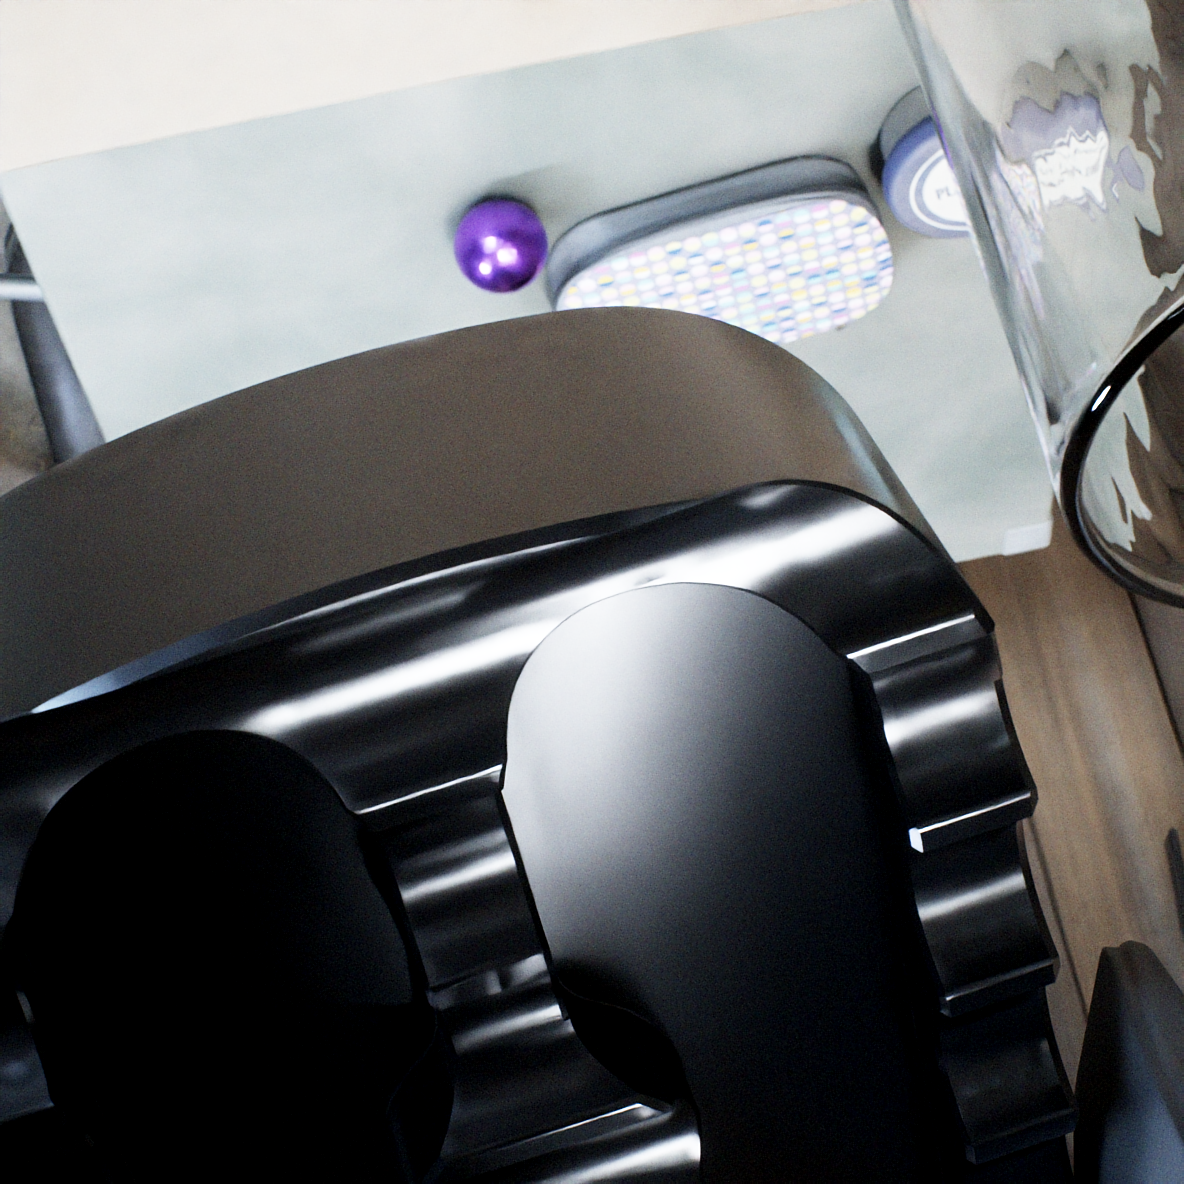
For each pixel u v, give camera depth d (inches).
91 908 5.00
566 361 4.94
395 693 4.70
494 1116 5.22
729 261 47.10
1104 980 6.18
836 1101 5.78
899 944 5.56
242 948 5.14
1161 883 82.28
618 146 45.55
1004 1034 5.57
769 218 46.34
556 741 5.05
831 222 46.68
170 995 5.16
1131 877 82.46
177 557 4.61
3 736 4.53
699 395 4.85
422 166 45.02
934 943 5.31
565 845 5.19
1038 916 5.34
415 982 5.29
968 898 5.31
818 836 5.34
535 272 45.75
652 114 44.98
